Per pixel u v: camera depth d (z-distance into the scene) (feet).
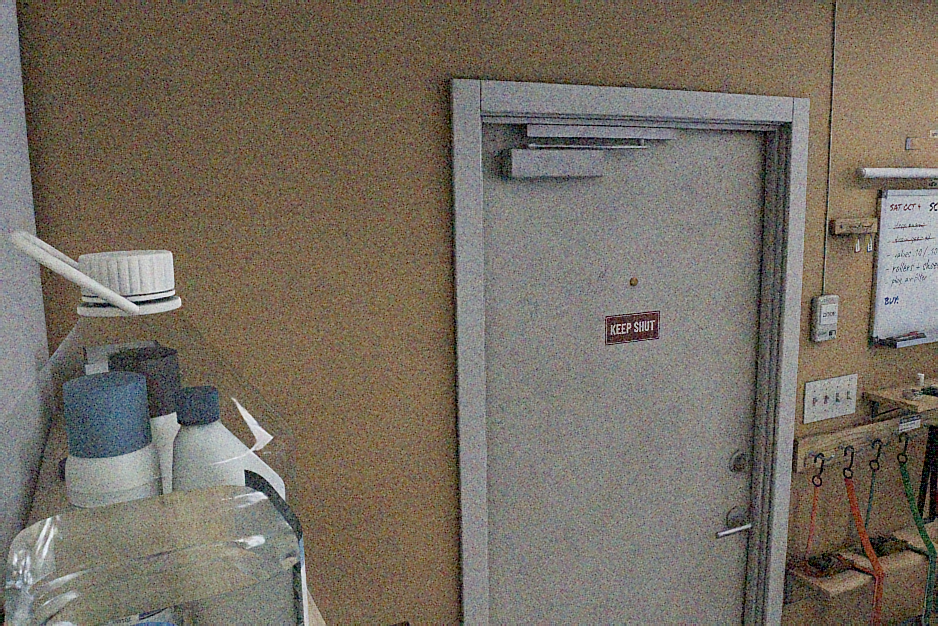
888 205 6.664
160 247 4.198
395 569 5.099
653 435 6.121
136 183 4.100
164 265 1.239
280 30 4.309
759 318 6.448
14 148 3.260
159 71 4.070
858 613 7.368
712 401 6.346
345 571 4.944
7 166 2.983
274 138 4.380
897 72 6.543
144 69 4.037
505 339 5.413
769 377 6.442
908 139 6.712
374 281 4.758
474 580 5.317
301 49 4.374
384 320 4.822
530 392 5.563
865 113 6.433
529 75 5.019
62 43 3.854
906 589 7.668
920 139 6.792
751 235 6.280
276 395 4.592
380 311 4.802
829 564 6.542
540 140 5.314
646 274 5.867
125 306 1.165
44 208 3.925
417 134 4.745
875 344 6.897
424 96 4.730
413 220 4.813
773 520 6.556
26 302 3.238
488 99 4.860
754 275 6.355
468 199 4.897
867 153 6.509
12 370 2.648
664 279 5.949
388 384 4.894
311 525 4.801
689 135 5.864
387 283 4.797
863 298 6.738
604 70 5.259
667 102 5.460
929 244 6.989
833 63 6.176
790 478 6.570
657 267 5.904
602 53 5.234
